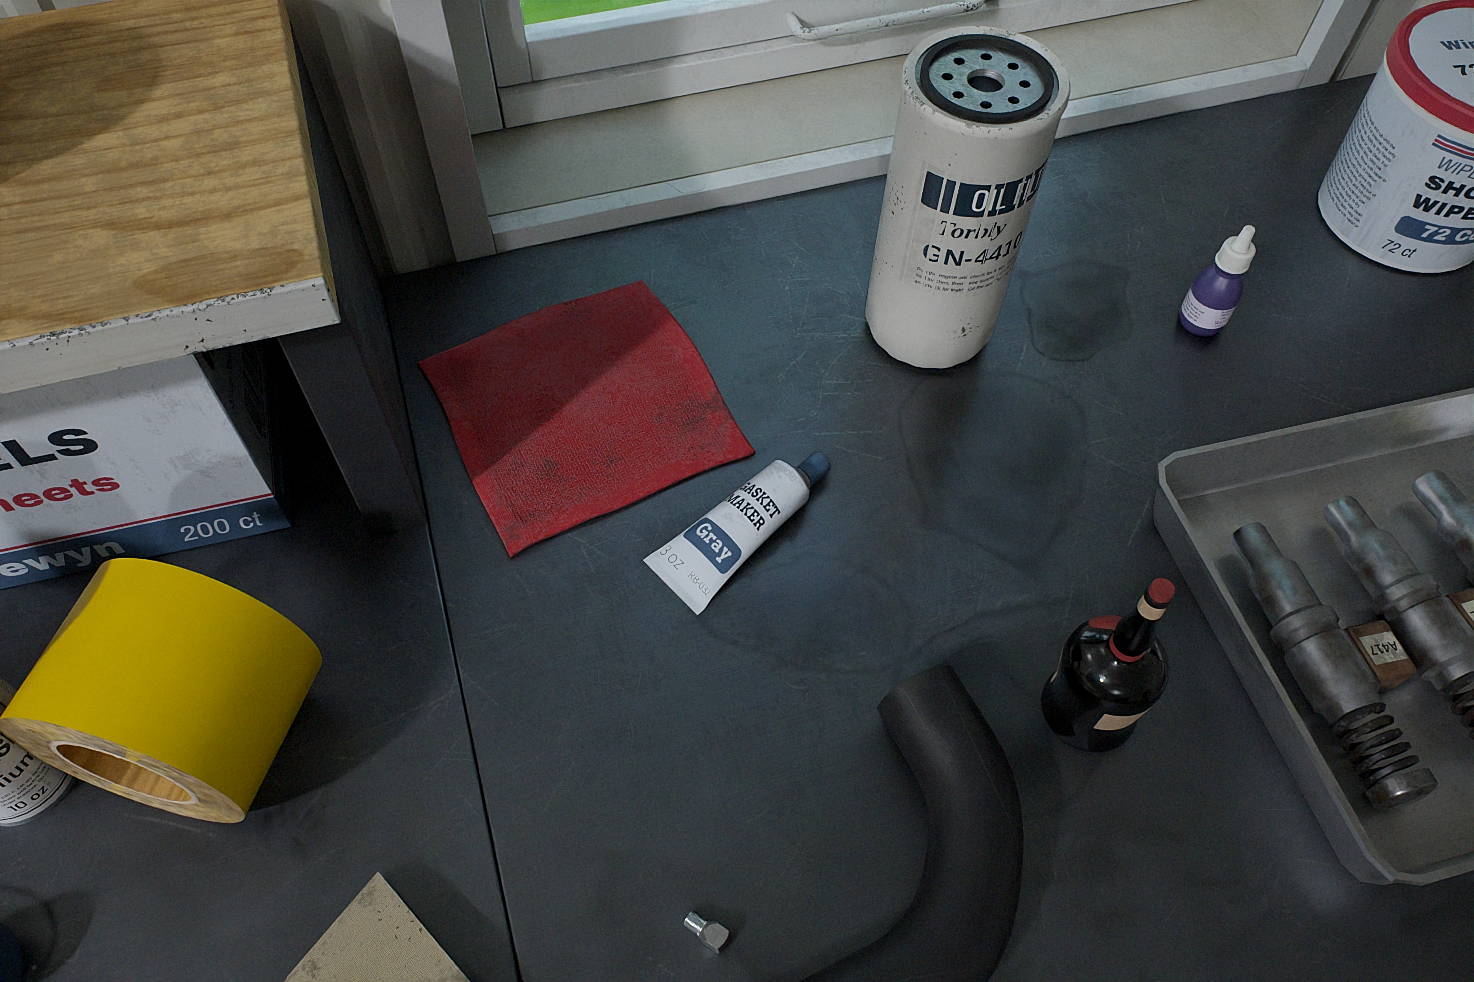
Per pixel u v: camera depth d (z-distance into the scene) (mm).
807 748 719
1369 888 677
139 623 606
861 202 1001
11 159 615
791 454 847
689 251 963
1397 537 811
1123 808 702
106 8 692
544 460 835
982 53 738
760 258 960
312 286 569
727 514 787
